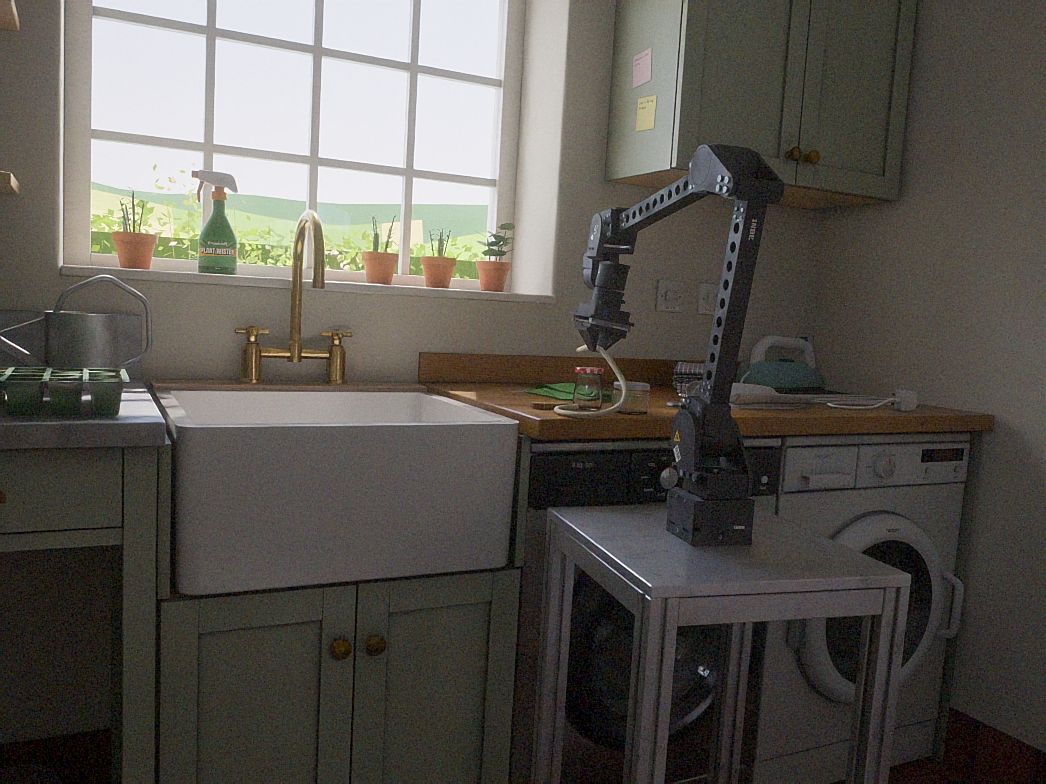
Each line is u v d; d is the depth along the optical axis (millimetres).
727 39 1977
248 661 1377
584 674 1624
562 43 2143
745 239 1209
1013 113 2035
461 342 2095
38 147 1655
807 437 1864
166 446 1276
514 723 1623
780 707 1929
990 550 2085
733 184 1181
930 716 2171
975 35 2122
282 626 1395
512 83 2328
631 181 2192
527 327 2169
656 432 1618
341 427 1367
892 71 2215
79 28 1866
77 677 1799
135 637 1279
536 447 1569
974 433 2099
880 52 2189
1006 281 2052
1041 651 1972
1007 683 2045
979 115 2113
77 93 1880
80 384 1242
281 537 1349
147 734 1304
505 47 2308
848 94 2159
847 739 2053
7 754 1753
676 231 2333
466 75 2281
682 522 1268
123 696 1282
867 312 2418
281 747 1418
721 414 1276
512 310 2144
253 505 1323
